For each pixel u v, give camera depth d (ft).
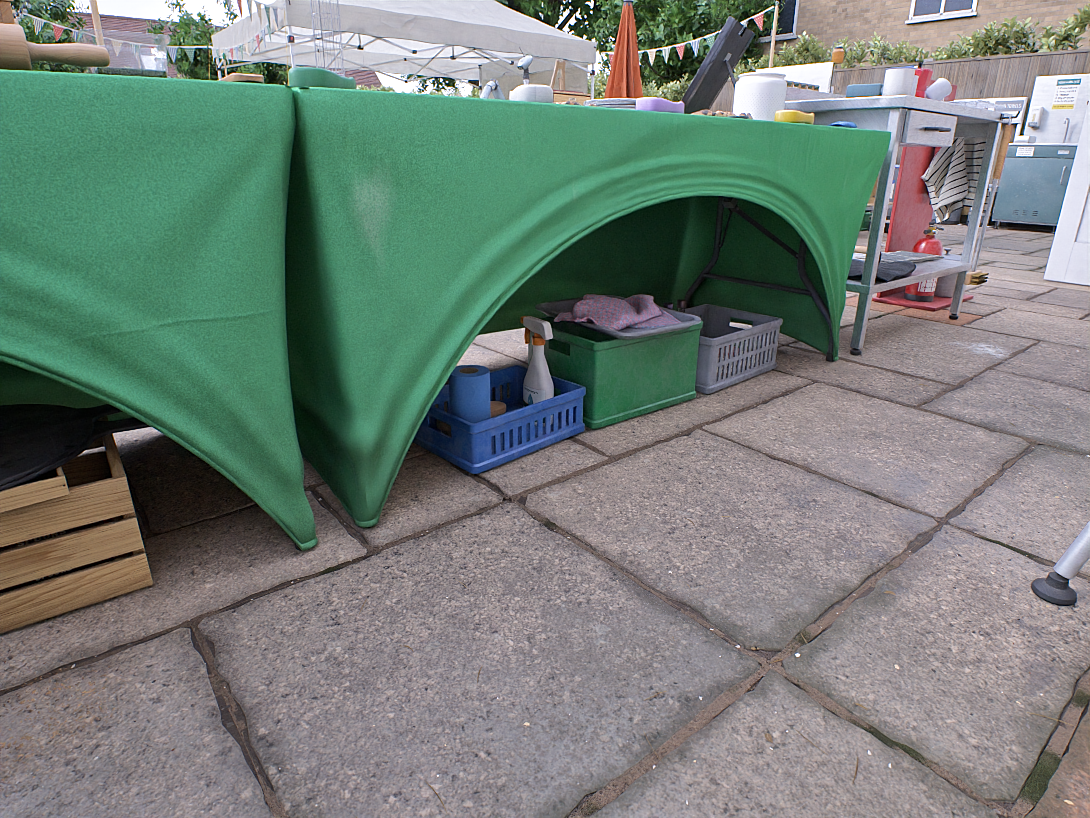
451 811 2.232
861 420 5.665
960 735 2.533
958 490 4.460
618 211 4.367
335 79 3.224
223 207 2.861
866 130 6.096
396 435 3.864
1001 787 2.313
